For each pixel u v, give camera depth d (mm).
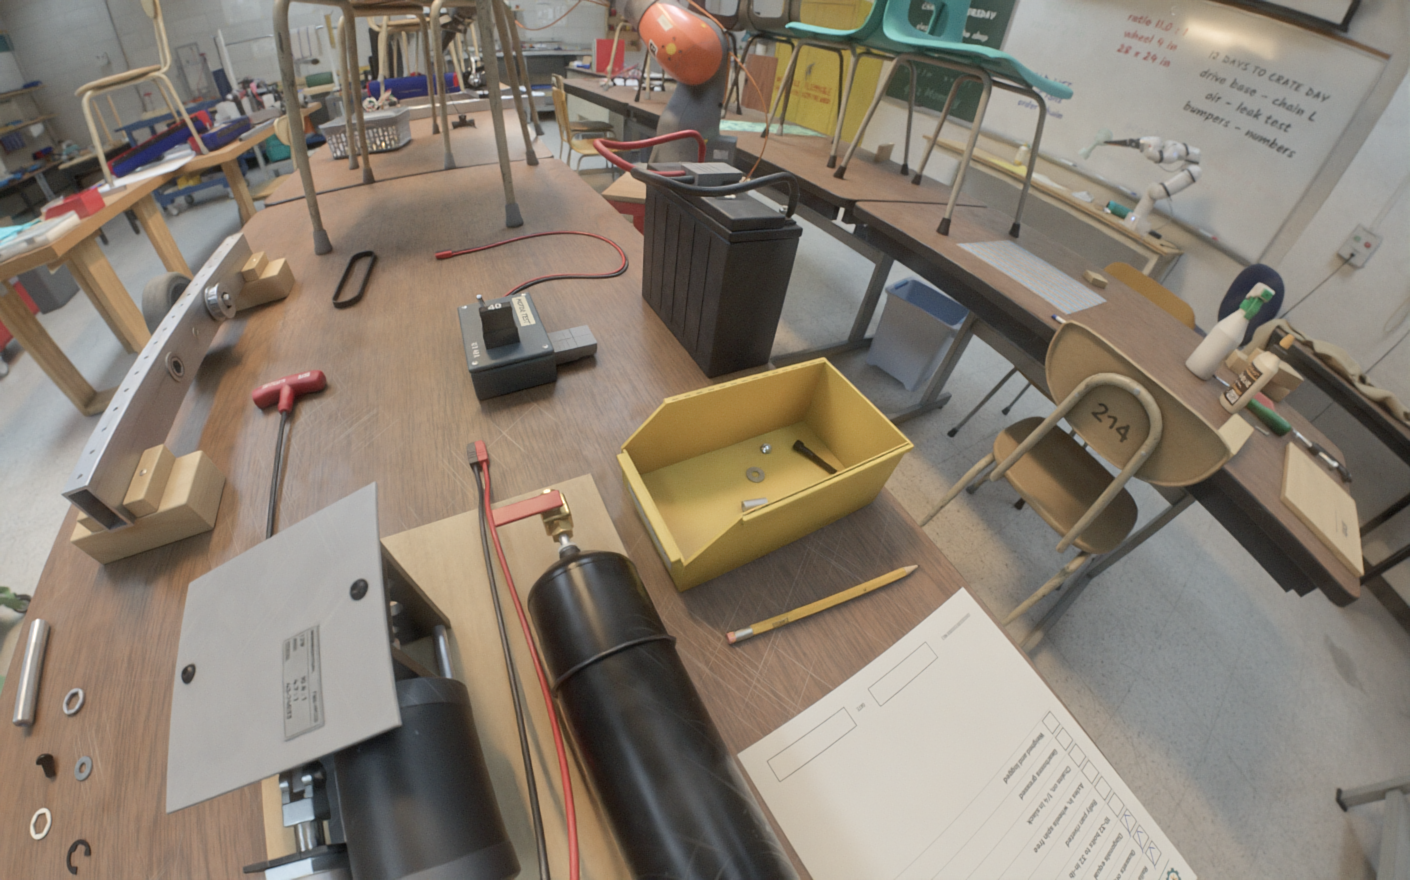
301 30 2543
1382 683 806
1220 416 565
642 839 140
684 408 324
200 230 2448
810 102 3694
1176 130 1703
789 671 262
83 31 2028
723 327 411
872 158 1514
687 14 837
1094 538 747
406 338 456
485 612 250
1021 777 215
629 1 862
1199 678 912
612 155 360
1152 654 974
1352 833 505
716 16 1541
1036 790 208
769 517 272
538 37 4722
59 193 2567
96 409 1129
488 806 140
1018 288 770
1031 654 984
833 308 2112
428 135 1250
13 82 1742
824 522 335
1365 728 707
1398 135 721
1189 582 1157
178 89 3004
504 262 596
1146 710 860
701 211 371
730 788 156
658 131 1071
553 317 506
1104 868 170
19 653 158
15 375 1213
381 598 144
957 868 181
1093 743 227
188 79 3006
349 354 429
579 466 359
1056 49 2093
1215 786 694
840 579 311
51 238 695
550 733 208
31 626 165
